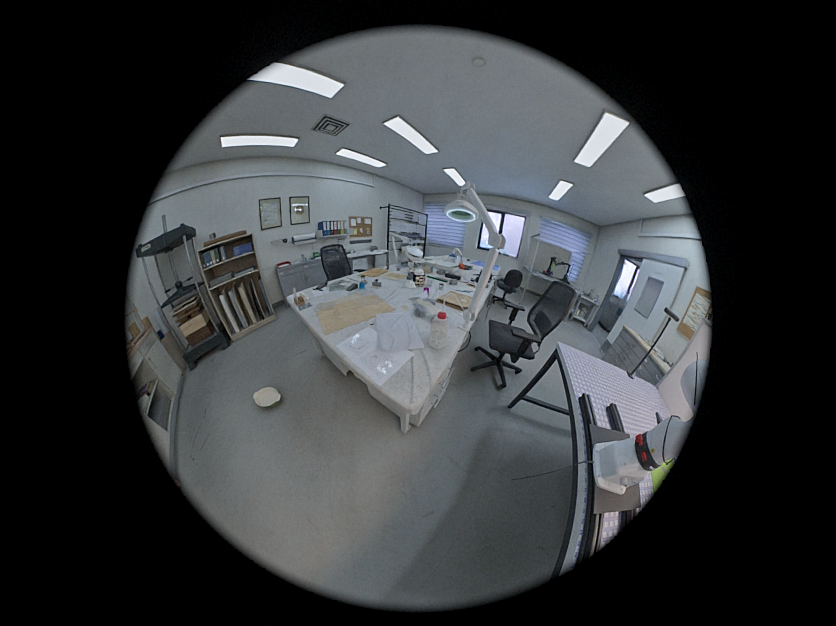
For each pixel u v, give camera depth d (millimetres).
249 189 918
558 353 633
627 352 667
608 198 807
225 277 971
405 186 3820
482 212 519
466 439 853
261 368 1081
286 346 1448
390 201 3675
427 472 652
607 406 258
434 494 522
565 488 323
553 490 356
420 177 3053
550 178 1413
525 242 3656
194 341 635
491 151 1361
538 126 484
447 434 894
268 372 1073
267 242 1662
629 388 277
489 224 501
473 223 4323
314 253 2509
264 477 323
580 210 1868
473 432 898
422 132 1172
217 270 996
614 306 2138
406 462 706
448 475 631
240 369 959
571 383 422
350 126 892
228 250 1070
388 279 1450
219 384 679
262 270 1770
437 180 3171
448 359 594
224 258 881
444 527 326
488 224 506
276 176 1174
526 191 2412
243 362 1049
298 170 1423
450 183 3273
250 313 1466
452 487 558
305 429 756
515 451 715
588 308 2526
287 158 1109
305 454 599
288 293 2129
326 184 2041
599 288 2109
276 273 1996
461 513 398
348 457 675
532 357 1012
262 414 706
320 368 1289
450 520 364
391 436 860
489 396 1178
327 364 1349
